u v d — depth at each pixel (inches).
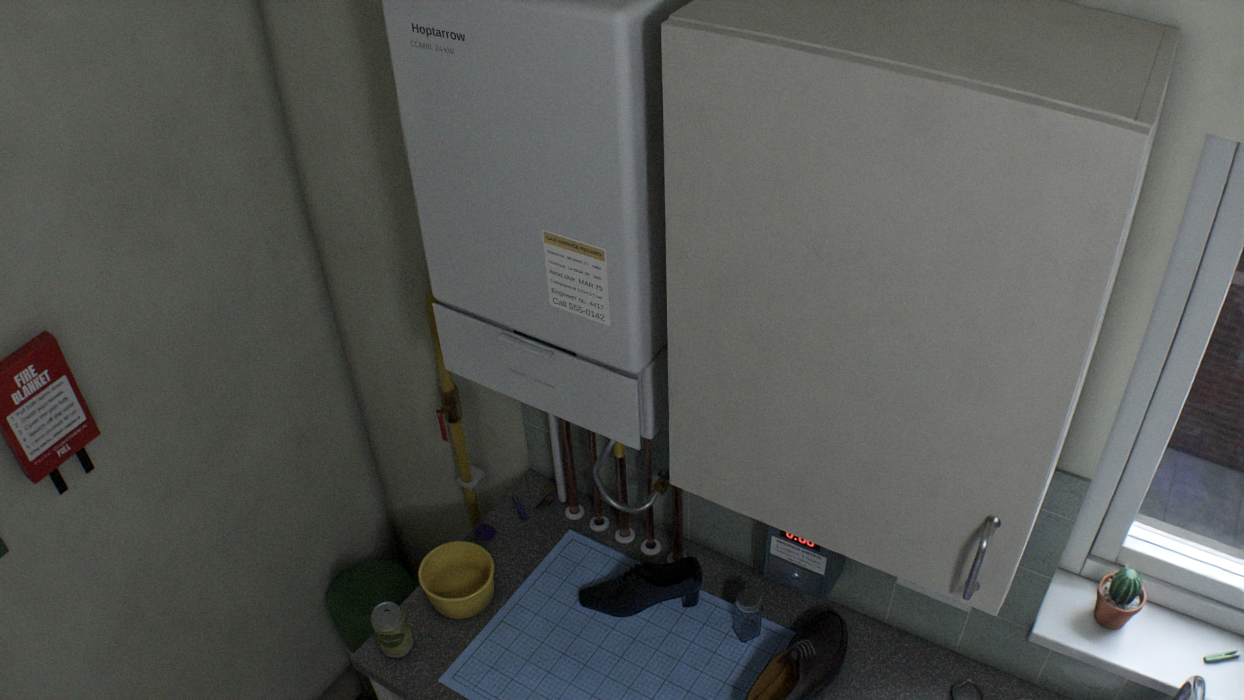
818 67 38.46
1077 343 38.67
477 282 59.73
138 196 71.24
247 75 76.62
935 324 42.19
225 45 73.72
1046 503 59.64
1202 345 54.40
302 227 87.51
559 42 46.08
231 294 82.58
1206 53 40.47
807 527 54.23
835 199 41.53
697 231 46.77
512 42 47.64
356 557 109.40
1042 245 37.24
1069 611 66.32
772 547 71.25
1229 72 40.30
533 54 47.36
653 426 60.60
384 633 71.55
